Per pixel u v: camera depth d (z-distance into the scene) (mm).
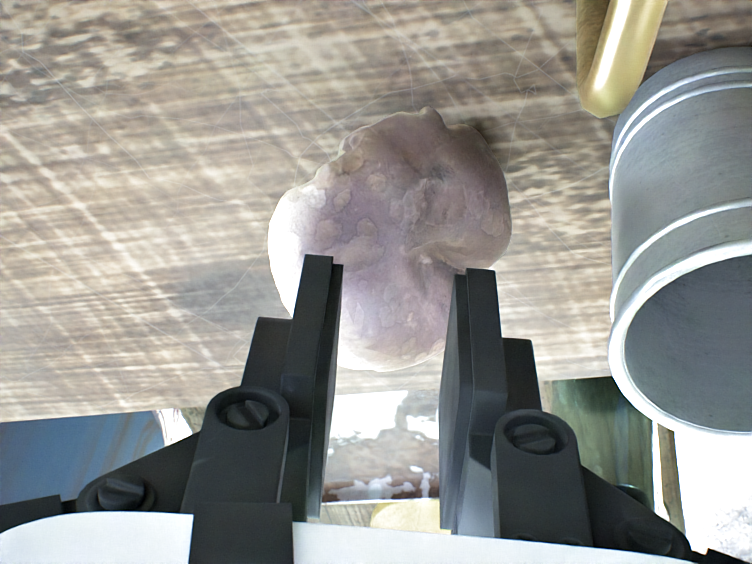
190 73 244
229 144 257
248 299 293
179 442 161
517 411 165
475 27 227
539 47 229
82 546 125
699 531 1744
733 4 217
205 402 326
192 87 246
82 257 289
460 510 171
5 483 585
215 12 232
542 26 225
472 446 166
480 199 235
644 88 227
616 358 200
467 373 170
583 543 142
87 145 262
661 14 138
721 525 1726
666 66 226
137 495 149
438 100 241
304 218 222
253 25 233
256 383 175
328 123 249
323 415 169
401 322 232
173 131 256
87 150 263
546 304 281
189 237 279
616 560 130
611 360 201
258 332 187
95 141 261
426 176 227
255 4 230
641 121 220
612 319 210
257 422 160
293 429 166
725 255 180
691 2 217
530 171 251
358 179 224
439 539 131
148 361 315
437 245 234
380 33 231
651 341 222
